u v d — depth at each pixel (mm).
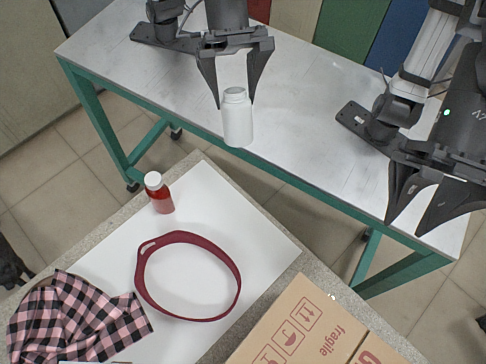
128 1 962
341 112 774
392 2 1385
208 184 697
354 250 1480
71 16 1412
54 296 573
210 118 770
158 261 622
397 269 811
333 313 417
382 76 843
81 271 610
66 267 614
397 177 371
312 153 733
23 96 1493
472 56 305
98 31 901
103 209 1547
